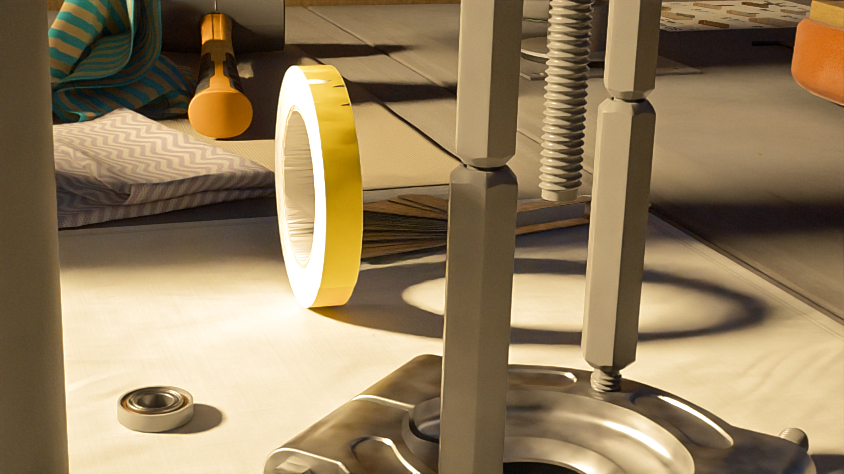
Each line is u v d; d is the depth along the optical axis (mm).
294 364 639
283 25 1342
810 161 1040
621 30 506
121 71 1131
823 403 617
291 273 729
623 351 541
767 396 622
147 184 844
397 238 810
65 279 738
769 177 992
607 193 523
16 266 413
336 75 675
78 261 766
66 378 616
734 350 673
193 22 1326
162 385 612
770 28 1650
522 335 683
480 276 418
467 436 435
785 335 695
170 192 851
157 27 1118
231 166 913
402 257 791
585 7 453
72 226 823
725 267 793
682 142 1085
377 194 917
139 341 660
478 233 415
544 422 545
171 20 1323
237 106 1030
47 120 420
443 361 437
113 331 671
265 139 1046
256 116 1118
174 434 567
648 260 801
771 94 1276
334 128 649
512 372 568
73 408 587
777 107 1222
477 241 416
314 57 1378
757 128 1140
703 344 679
